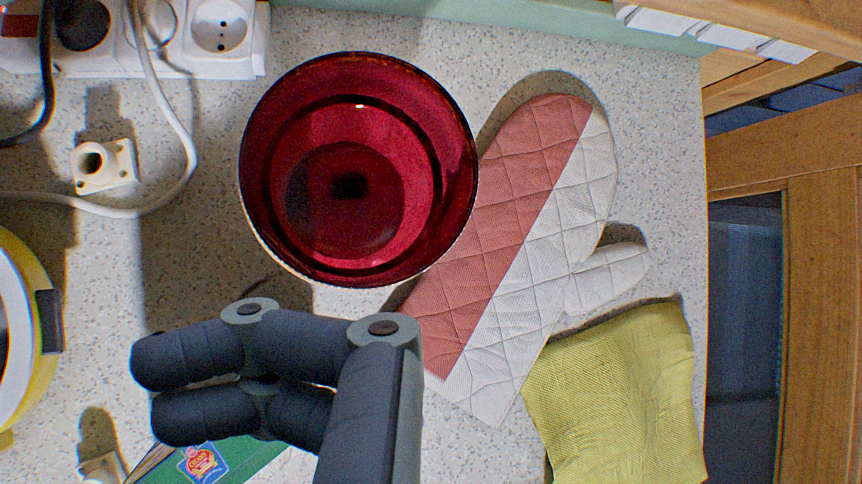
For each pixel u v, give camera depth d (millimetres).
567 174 446
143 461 333
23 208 375
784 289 556
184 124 404
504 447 451
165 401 123
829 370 488
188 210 403
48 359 340
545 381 456
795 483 516
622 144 484
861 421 447
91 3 340
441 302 424
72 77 385
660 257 489
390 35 441
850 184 469
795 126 535
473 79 455
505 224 434
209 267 405
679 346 467
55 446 374
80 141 386
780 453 545
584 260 455
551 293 445
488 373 432
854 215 465
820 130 502
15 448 367
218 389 129
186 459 277
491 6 423
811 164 516
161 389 122
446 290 425
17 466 366
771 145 571
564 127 448
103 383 385
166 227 399
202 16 383
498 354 433
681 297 493
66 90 384
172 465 275
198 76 404
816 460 493
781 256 571
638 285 483
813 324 512
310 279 284
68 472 376
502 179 436
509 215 435
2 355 329
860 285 460
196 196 405
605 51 484
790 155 544
